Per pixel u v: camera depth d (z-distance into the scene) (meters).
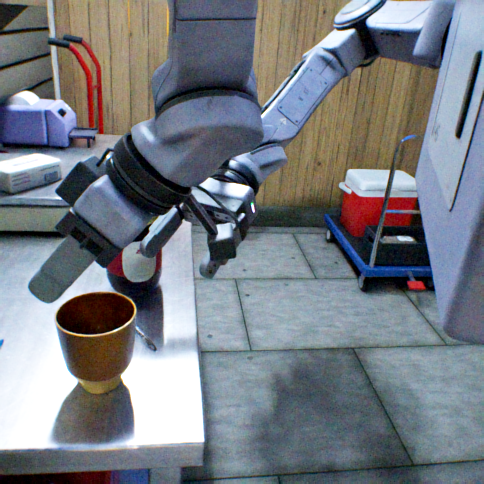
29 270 0.705
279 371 1.858
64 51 2.551
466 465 1.501
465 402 1.765
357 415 1.671
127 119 2.751
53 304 0.629
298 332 2.104
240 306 2.263
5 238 0.795
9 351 0.537
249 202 0.598
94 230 0.344
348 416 1.663
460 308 0.265
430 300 2.435
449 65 0.432
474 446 1.574
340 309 2.300
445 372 1.918
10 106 1.260
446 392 1.809
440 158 0.389
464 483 1.438
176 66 0.295
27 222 0.802
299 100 0.708
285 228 3.163
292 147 2.950
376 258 2.393
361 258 2.452
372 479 1.433
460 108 0.339
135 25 2.540
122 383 0.504
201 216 0.388
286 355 1.951
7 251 0.754
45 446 0.424
